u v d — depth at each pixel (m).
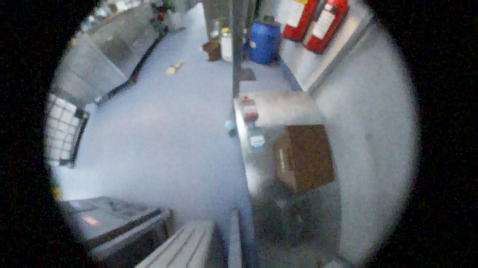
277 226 0.386
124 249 0.166
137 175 0.644
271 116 0.567
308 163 0.291
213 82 0.906
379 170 0.198
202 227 0.451
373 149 0.240
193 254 0.230
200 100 0.843
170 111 0.818
